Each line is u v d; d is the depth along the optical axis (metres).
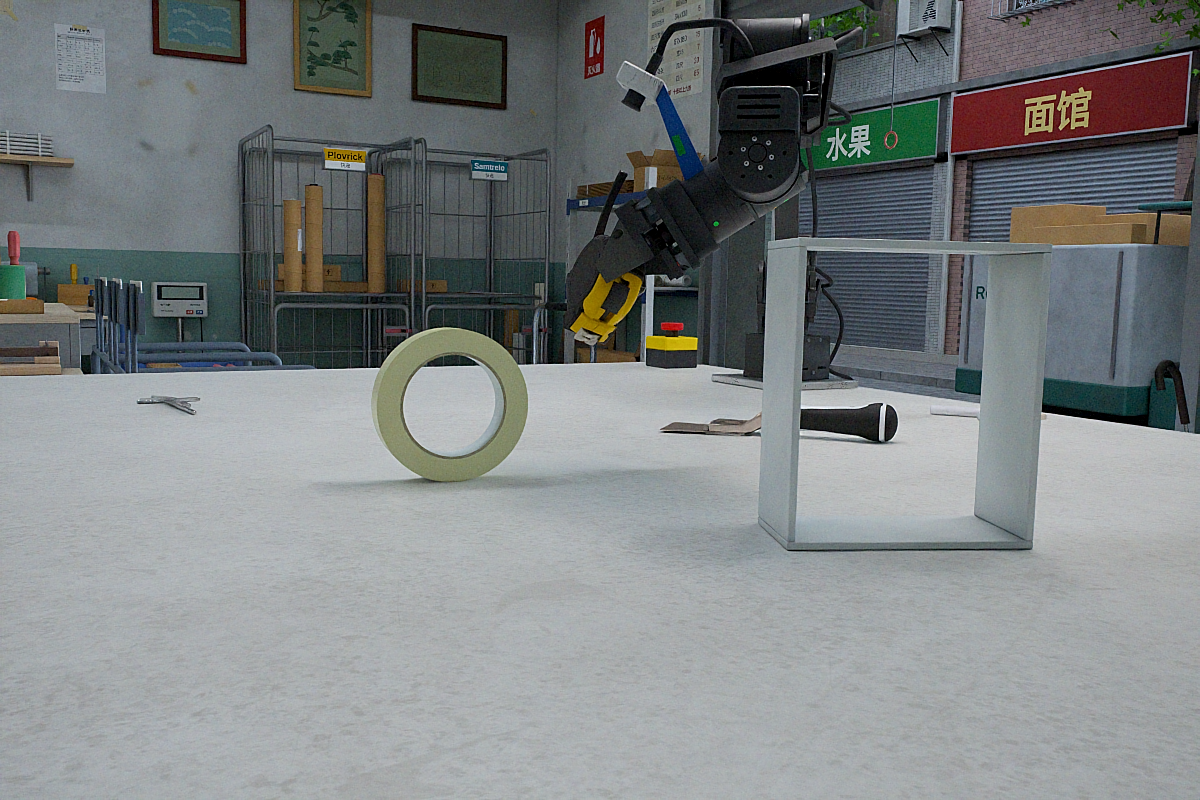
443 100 5.824
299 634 0.458
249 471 0.829
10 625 0.461
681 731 0.367
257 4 5.332
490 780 0.329
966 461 0.949
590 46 5.795
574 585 0.539
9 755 0.338
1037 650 0.457
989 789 0.330
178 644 0.442
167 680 0.403
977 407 1.378
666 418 1.201
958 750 0.357
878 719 0.381
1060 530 0.685
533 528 0.660
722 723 0.375
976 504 0.697
